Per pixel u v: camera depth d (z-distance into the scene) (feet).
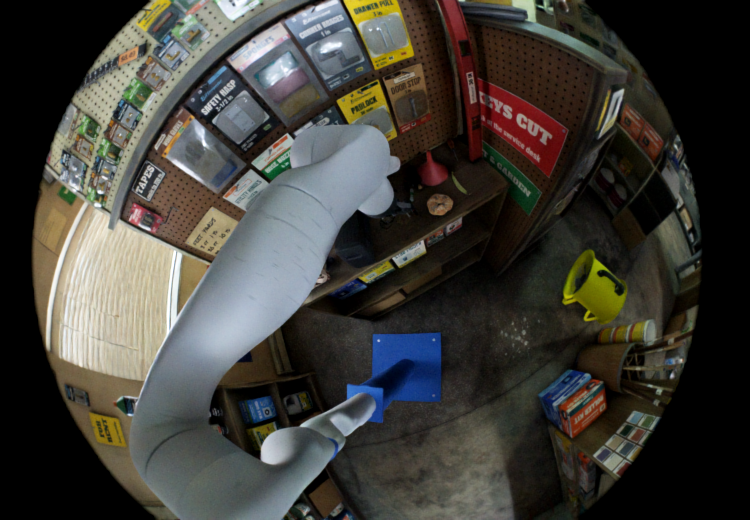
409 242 2.216
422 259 3.441
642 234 1.724
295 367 5.343
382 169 0.597
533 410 2.709
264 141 1.598
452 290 4.570
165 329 2.791
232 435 2.036
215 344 0.280
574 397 1.749
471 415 3.310
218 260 0.311
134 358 1.739
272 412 3.179
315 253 0.402
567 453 1.283
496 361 3.588
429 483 2.789
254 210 0.366
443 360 4.072
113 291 1.787
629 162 1.600
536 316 3.532
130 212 1.176
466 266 4.264
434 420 3.575
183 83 0.641
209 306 0.275
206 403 0.294
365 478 3.346
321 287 2.439
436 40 1.159
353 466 3.612
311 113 1.566
